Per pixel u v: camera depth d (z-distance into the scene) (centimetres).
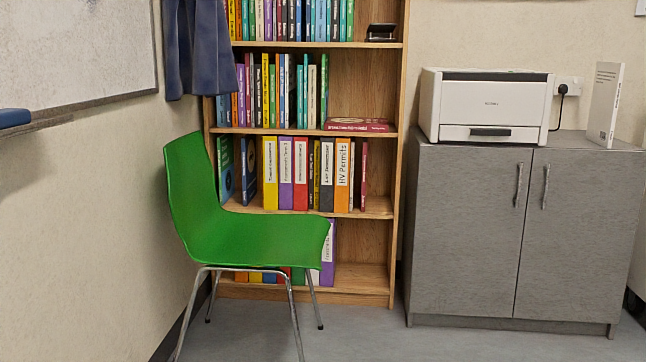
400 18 207.2
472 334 198.4
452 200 184.8
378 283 220.9
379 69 217.8
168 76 165.4
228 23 195.9
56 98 107.2
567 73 213.3
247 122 204.6
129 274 147.4
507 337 196.6
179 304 189.8
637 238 204.5
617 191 178.6
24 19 96.3
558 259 187.1
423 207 186.5
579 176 178.4
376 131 197.1
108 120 132.1
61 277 113.6
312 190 209.6
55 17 105.8
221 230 178.9
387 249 239.2
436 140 180.0
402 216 236.3
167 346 179.2
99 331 131.3
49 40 104.1
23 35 96.2
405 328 202.0
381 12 211.6
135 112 147.6
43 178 105.9
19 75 95.4
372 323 205.4
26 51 97.2
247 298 223.2
